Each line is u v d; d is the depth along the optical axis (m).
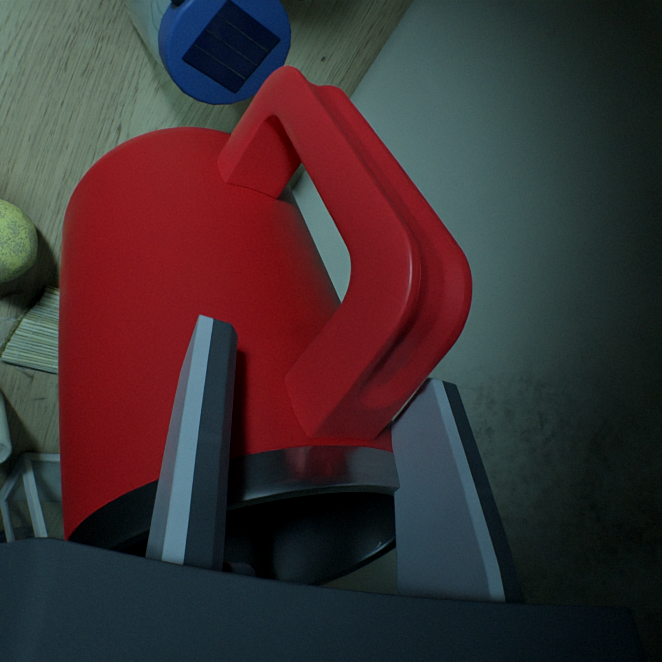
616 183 0.375
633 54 0.363
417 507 0.121
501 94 0.448
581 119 0.395
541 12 0.419
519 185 0.434
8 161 0.457
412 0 0.524
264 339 0.139
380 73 0.553
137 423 0.124
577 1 0.395
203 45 0.334
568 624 0.077
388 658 0.064
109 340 0.141
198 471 0.087
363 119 0.153
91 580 0.057
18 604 0.053
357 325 0.114
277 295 0.152
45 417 0.724
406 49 0.528
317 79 0.550
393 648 0.065
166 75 0.473
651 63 0.353
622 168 0.371
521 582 0.409
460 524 0.104
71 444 0.136
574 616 0.078
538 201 0.421
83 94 0.448
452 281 0.115
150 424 0.123
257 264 0.157
